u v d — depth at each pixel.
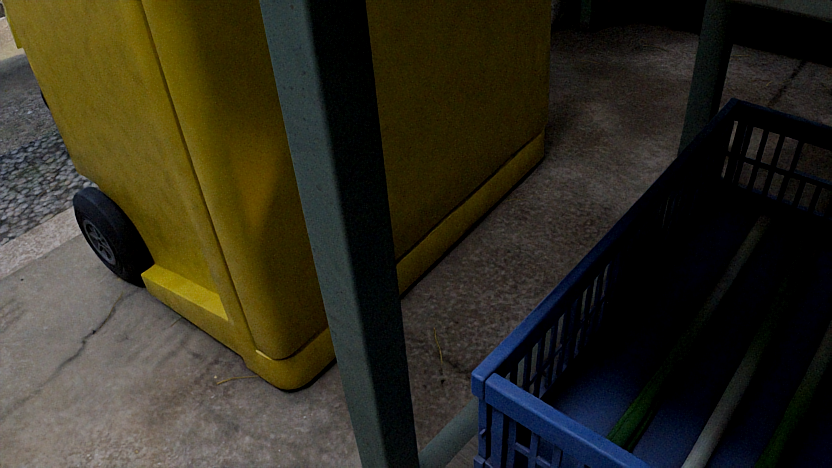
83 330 1.103
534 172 1.376
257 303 0.831
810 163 1.323
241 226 0.754
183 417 0.940
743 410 0.624
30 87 2.048
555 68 1.781
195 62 0.625
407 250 1.080
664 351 0.696
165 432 0.920
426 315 1.069
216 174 0.707
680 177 0.719
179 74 0.634
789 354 0.673
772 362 0.667
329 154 0.341
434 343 1.019
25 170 1.591
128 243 1.083
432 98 0.978
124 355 1.048
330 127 0.331
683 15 2.054
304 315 0.899
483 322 1.046
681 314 0.737
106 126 0.920
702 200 0.858
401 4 0.845
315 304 0.911
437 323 1.053
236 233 0.759
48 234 1.350
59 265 1.258
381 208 0.391
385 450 0.520
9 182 1.550
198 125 0.668
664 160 1.375
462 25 0.978
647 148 1.418
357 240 0.385
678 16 2.049
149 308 1.136
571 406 0.652
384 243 0.407
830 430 0.594
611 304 0.698
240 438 0.904
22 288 1.209
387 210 0.396
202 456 0.883
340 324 0.444
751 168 1.326
